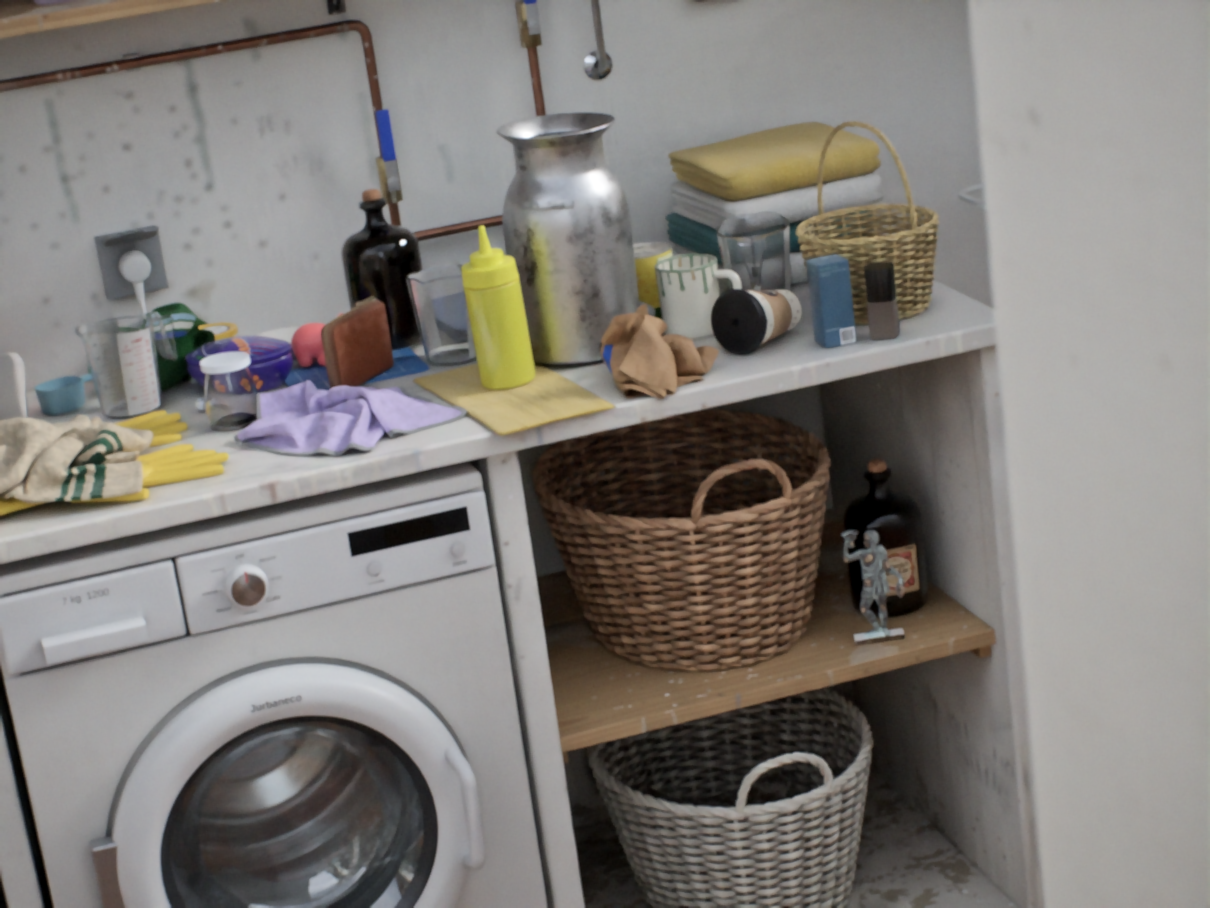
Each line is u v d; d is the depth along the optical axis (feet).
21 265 11.586
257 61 11.661
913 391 11.731
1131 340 3.132
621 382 10.500
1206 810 3.212
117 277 11.632
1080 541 3.396
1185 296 2.979
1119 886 3.515
